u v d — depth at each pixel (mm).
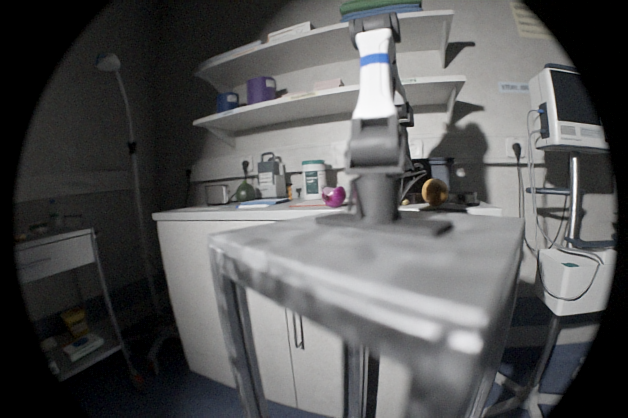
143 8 1345
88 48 1054
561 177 857
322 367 799
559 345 934
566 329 915
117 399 910
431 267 181
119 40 1250
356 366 635
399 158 321
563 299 464
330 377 795
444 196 598
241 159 1342
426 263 191
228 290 365
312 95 918
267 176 1192
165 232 968
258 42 966
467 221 351
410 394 142
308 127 1254
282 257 234
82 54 1028
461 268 172
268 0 1198
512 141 869
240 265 299
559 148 525
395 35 385
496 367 365
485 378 386
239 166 1368
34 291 880
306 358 816
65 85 981
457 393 117
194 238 907
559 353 935
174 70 1524
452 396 120
